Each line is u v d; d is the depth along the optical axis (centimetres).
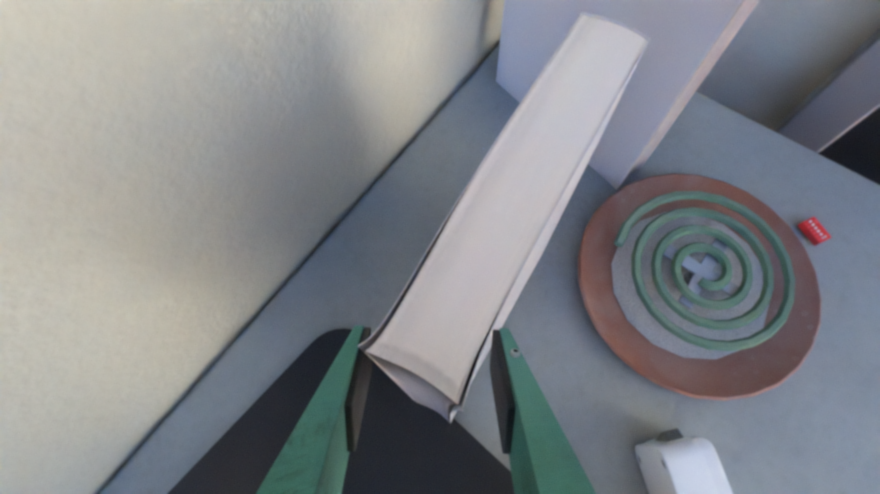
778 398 28.7
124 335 22.9
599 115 14.1
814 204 33.1
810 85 41.8
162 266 22.4
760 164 34.4
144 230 20.3
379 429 28.5
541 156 13.6
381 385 29.5
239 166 22.8
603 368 29.7
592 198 33.9
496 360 12.9
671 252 29.5
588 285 30.3
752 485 27.1
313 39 22.1
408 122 35.0
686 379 28.4
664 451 24.1
